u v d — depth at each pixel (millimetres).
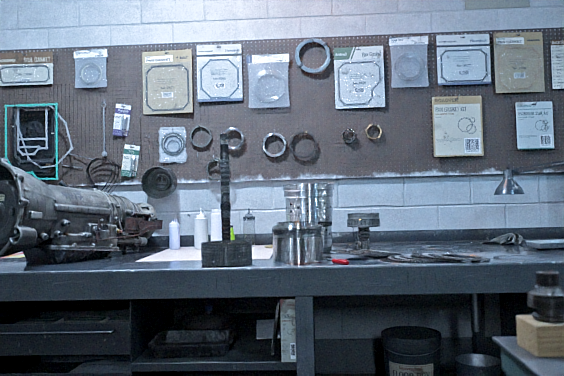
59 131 3565
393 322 3443
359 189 3482
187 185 3541
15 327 2496
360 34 3515
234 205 3520
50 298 2454
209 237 3509
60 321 2892
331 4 3535
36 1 3636
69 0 3624
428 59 3457
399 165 3444
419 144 3442
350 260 2574
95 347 2474
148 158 3529
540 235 3402
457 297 3429
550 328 1018
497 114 3423
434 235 3436
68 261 2778
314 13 3535
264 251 3077
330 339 3463
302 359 2393
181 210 3537
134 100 3546
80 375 2473
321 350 3461
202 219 3301
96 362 2831
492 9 3480
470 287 2360
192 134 3519
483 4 3481
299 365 2392
